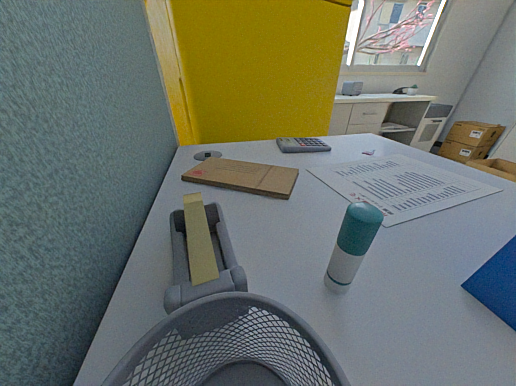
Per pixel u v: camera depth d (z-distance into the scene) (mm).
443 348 143
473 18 1970
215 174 370
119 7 298
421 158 479
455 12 1898
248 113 784
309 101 939
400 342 146
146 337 68
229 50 639
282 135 941
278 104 846
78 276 153
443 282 189
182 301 120
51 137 145
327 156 491
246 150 532
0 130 111
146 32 423
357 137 648
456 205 302
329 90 981
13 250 110
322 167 427
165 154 447
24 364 108
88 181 178
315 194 331
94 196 184
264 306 80
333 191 340
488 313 164
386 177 384
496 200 315
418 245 231
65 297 139
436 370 132
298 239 239
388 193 331
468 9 1911
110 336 149
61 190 147
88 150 184
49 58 152
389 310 166
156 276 195
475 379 128
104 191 200
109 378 58
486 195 326
